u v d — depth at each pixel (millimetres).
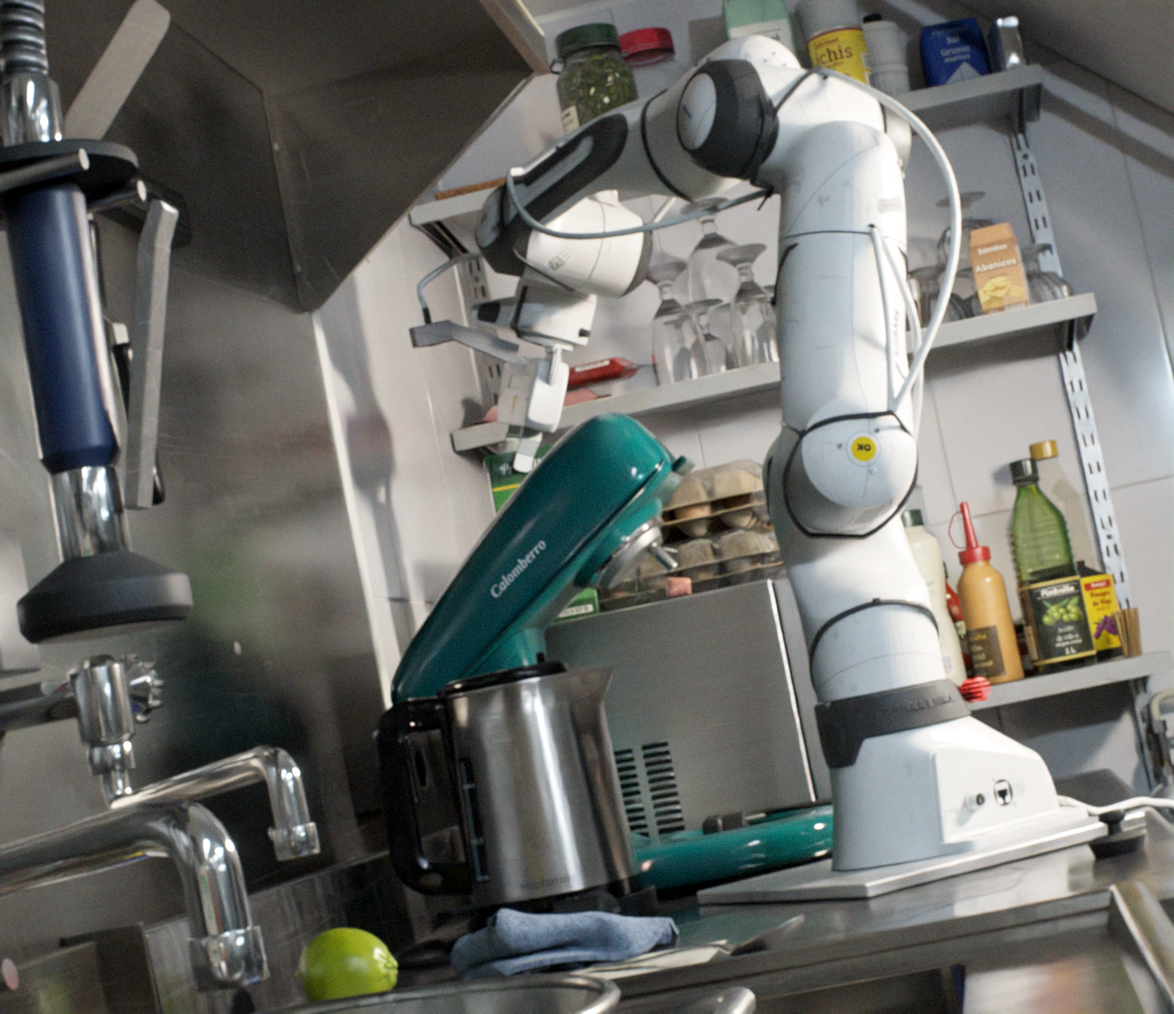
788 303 1913
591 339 3192
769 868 2072
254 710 1940
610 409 2928
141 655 1703
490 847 1940
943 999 1304
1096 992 1087
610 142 2174
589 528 2140
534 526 2150
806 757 2326
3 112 859
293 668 2075
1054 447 3000
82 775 1543
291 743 2022
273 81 2351
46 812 1472
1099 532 3057
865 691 1863
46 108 857
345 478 2385
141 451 844
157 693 1437
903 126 2031
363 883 1956
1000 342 3103
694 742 2341
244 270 2184
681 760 2342
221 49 2214
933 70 3034
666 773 2344
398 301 2827
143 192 889
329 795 2102
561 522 2145
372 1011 687
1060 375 3088
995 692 2835
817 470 1812
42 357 843
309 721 2089
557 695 1950
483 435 2952
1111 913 1302
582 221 2321
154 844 746
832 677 1880
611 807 1961
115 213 1815
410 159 2373
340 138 2386
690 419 3165
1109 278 3084
